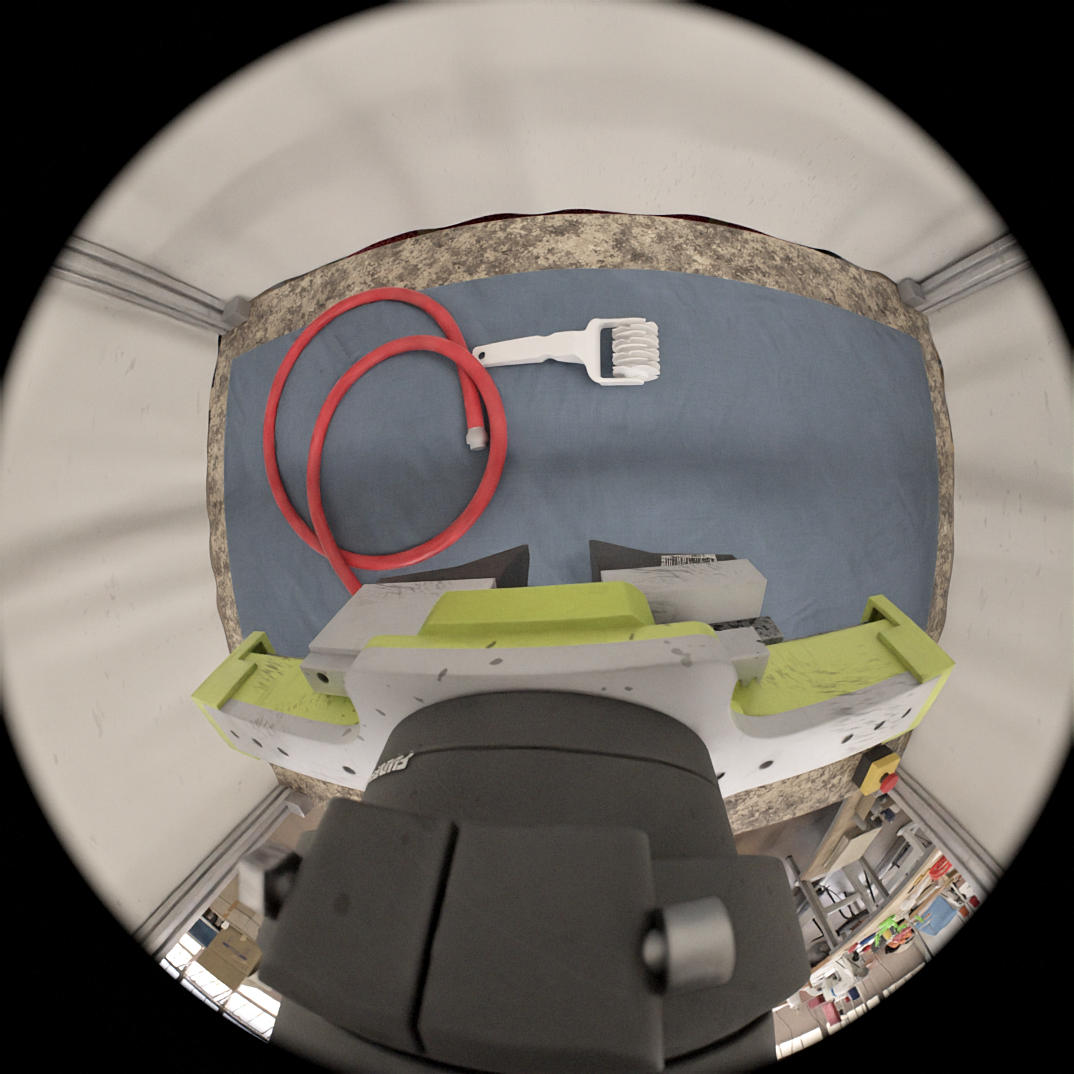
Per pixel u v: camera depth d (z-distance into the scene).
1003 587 0.216
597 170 0.253
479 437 0.354
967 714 0.248
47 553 0.122
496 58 0.091
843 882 1.277
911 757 0.358
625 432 0.365
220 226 0.190
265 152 0.122
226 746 0.394
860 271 0.293
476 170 0.251
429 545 0.379
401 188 0.257
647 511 0.374
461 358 0.334
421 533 0.396
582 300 0.348
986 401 0.212
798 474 0.353
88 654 0.176
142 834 0.153
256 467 0.405
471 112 0.160
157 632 0.310
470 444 0.362
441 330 0.365
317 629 0.426
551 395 0.366
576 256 0.341
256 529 0.417
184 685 0.341
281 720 0.056
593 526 0.381
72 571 0.165
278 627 0.433
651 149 0.204
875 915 0.423
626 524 0.378
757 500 0.362
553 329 0.356
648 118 0.160
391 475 0.391
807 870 1.017
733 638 0.056
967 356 0.227
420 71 0.094
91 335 0.131
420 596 0.079
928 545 0.340
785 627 0.377
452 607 0.051
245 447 0.404
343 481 0.397
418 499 0.392
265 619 0.435
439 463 0.385
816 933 1.422
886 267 0.266
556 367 0.362
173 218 0.129
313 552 0.412
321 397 0.386
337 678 0.059
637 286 0.340
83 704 0.146
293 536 0.412
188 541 0.384
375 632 0.067
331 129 0.135
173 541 0.351
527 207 0.321
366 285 0.362
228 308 0.343
